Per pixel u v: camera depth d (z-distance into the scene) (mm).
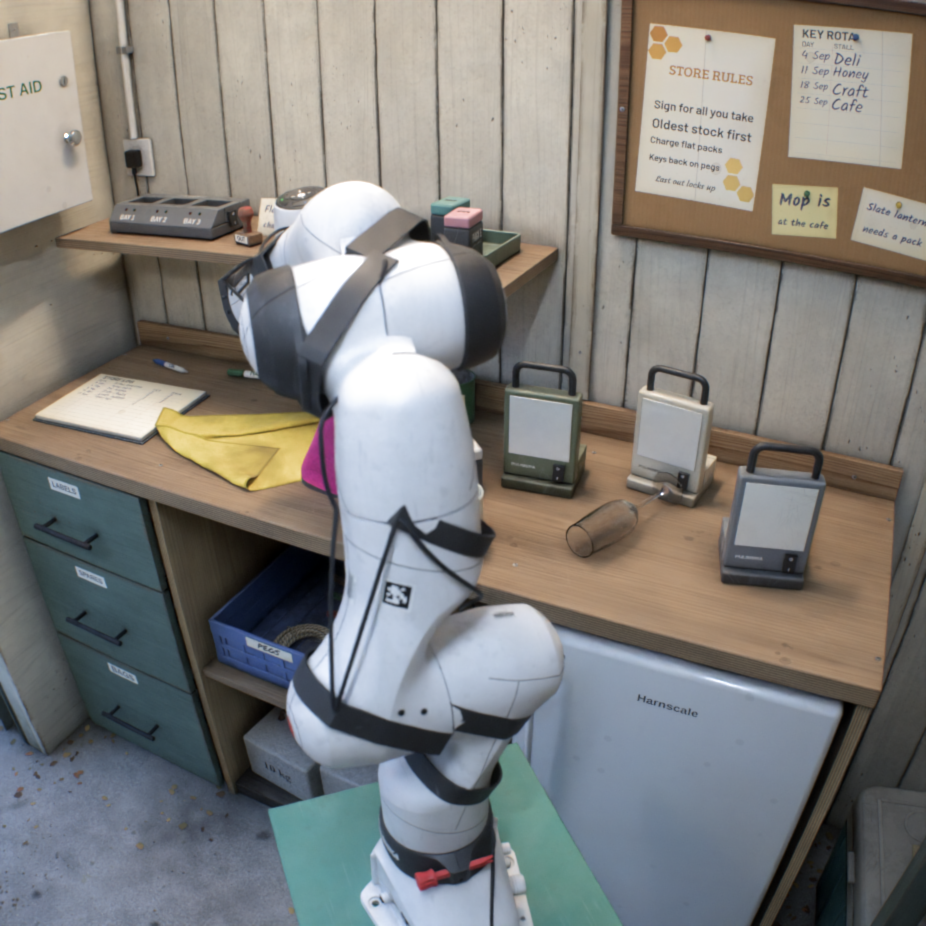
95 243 1568
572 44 1245
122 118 1689
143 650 1722
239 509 1358
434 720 703
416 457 610
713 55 1150
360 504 632
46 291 1709
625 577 1203
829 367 1323
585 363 1509
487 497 1385
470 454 647
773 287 1302
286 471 1456
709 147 1224
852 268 1212
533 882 928
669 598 1161
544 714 1274
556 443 1346
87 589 1707
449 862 808
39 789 1892
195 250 1466
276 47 1458
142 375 1819
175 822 1839
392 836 831
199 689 1733
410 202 1508
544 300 1493
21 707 1900
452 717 713
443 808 773
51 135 1477
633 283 1409
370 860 955
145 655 1729
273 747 1839
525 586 1189
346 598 692
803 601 1147
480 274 670
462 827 800
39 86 1415
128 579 1613
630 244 1373
